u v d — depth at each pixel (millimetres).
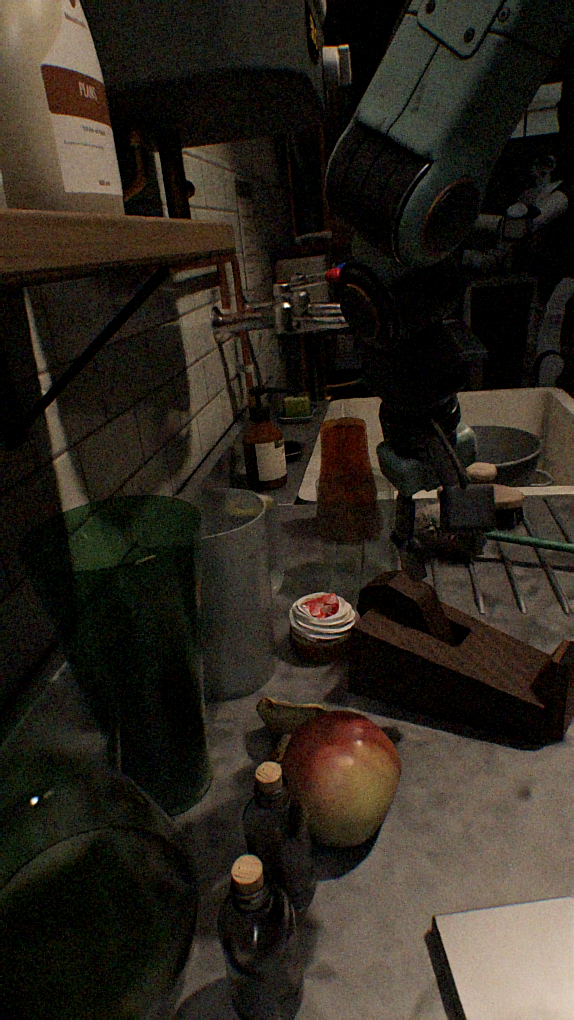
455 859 405
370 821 395
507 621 639
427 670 510
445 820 432
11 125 325
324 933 370
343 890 393
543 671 474
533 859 399
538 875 389
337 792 390
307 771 401
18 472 511
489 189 6768
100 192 364
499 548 776
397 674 527
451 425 355
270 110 603
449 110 228
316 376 2316
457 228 259
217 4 455
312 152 1808
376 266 287
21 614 510
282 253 1626
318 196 2085
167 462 845
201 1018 335
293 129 719
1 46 314
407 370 325
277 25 477
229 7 457
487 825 425
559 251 2679
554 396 1397
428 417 341
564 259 2736
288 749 425
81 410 617
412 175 241
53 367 569
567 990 318
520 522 843
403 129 241
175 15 462
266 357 1529
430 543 759
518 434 1113
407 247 257
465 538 455
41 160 332
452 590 703
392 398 345
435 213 247
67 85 334
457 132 231
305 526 900
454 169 241
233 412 1199
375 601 564
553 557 748
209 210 1080
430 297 299
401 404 340
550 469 1439
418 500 947
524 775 460
